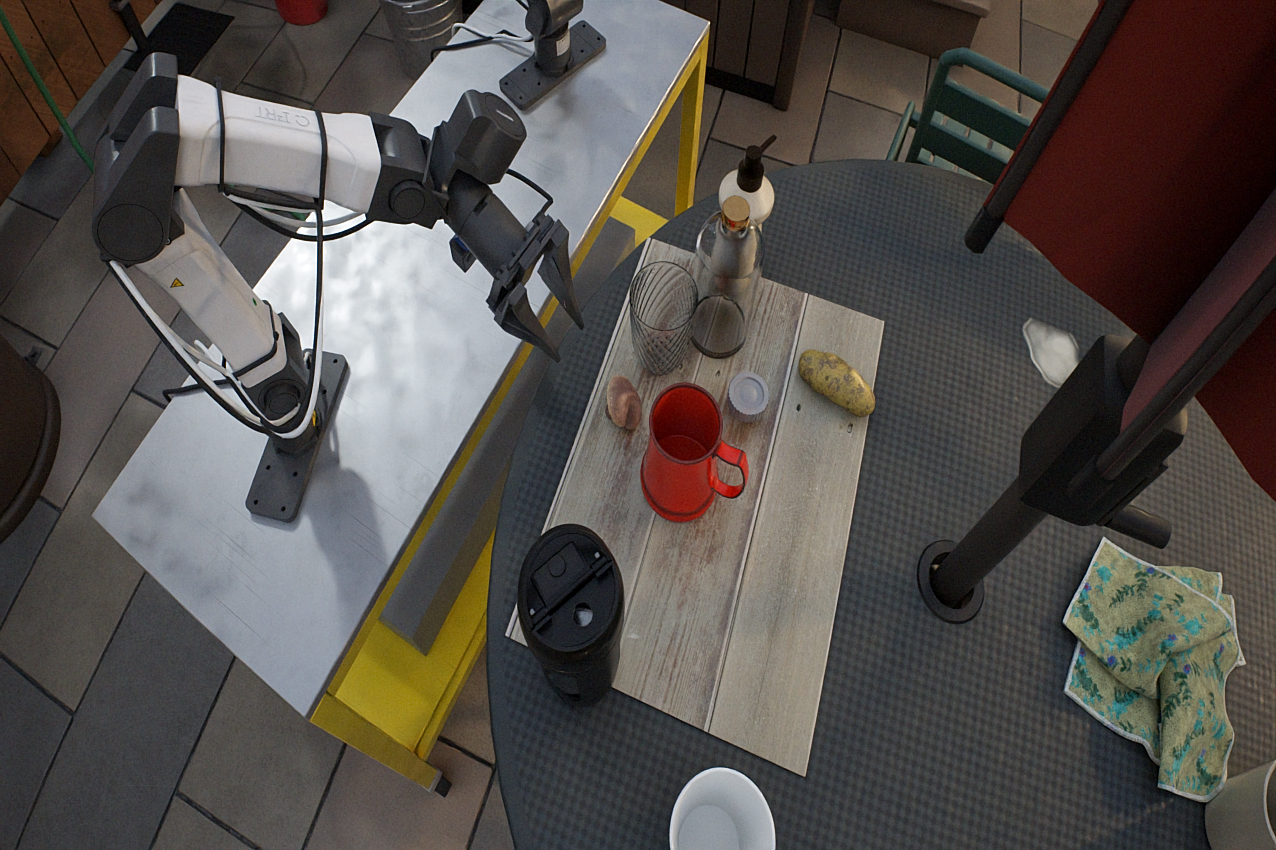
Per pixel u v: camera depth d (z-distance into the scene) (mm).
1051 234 413
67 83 2072
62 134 2109
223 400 649
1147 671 679
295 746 1370
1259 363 357
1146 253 390
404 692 1205
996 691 716
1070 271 423
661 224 1634
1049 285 934
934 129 1042
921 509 801
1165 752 656
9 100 1880
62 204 1986
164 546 845
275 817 1314
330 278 1015
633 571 770
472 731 1387
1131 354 449
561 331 1389
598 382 869
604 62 1204
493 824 1317
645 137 1148
